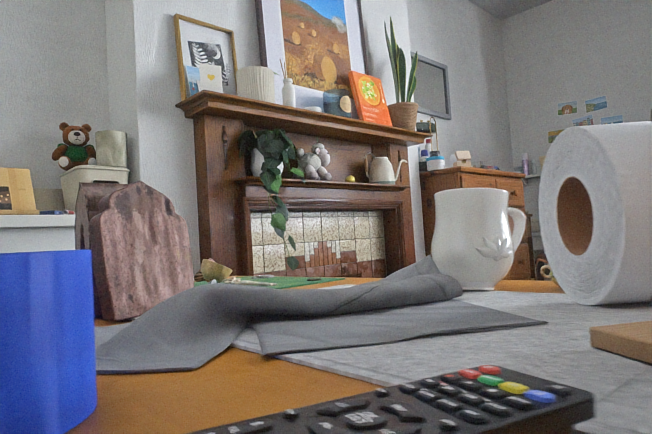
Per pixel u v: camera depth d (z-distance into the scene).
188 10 1.659
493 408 0.132
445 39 3.346
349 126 1.966
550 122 3.735
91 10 1.659
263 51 1.814
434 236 0.541
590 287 0.374
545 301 0.420
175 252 0.551
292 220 1.898
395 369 0.237
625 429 0.152
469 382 0.155
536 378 0.159
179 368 0.269
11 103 1.467
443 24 3.344
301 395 0.214
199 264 1.607
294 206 1.804
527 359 0.239
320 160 1.899
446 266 0.518
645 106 3.280
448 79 3.274
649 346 0.216
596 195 0.356
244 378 0.247
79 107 1.605
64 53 1.586
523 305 0.406
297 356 0.277
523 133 3.889
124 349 0.302
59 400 0.184
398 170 2.262
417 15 3.119
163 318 0.329
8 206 1.266
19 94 1.484
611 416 0.163
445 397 0.147
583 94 3.562
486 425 0.124
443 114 3.189
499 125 3.834
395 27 2.523
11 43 1.481
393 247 2.253
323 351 0.285
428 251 2.595
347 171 2.147
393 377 0.223
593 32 3.509
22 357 0.171
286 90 1.765
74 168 1.389
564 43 3.655
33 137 1.502
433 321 0.346
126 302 0.481
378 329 0.318
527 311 0.376
